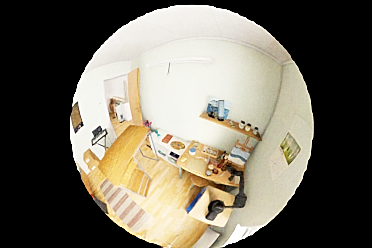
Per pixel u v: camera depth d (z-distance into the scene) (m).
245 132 0.792
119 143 0.773
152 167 1.531
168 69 0.954
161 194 1.051
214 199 0.595
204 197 0.623
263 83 0.549
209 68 0.791
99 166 0.346
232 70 0.680
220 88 0.872
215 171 0.954
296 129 0.179
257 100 0.700
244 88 0.724
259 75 0.528
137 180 0.824
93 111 0.695
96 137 0.815
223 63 0.679
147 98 1.530
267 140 0.666
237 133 1.042
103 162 0.428
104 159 0.468
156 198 0.944
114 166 0.486
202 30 0.373
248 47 0.376
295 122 0.197
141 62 1.105
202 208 0.500
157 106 1.497
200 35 0.501
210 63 0.747
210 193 0.666
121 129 2.348
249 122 0.883
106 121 1.205
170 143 1.460
